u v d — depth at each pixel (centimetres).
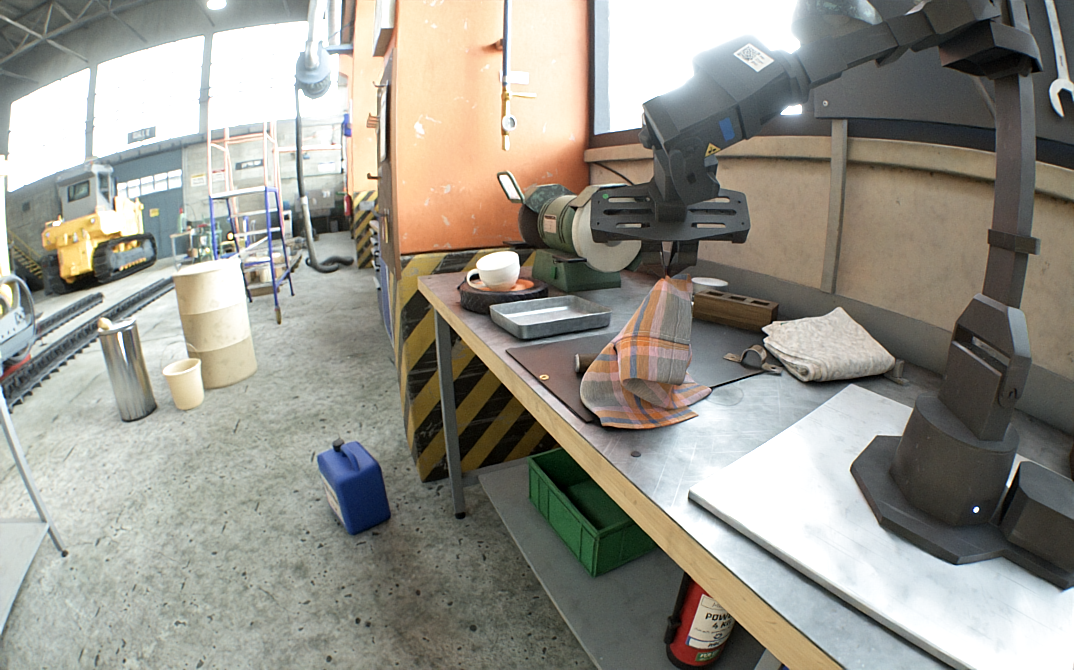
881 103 59.5
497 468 159.9
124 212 889.1
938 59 45.6
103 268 732.6
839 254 79.4
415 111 134.3
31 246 843.0
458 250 157.8
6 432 68.9
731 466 39.2
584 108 160.9
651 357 47.8
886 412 47.2
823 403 52.8
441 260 154.7
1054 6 18.7
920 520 27.0
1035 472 22.2
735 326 84.2
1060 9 18.3
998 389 22.9
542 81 150.2
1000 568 19.8
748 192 104.1
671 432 47.5
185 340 240.6
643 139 33.6
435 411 170.4
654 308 48.8
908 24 19.4
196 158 1169.3
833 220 77.5
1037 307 43.2
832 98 68.9
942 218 59.4
